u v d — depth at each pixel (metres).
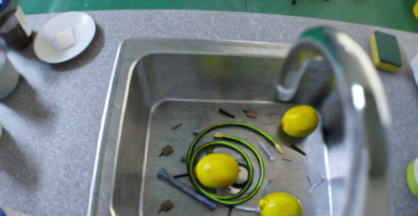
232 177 0.582
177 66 0.624
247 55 0.591
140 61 0.586
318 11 1.946
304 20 0.650
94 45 0.594
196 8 1.901
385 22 1.950
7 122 0.500
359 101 0.131
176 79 0.664
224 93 0.708
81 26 0.607
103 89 0.543
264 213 0.551
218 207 0.608
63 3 1.922
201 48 0.593
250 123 0.706
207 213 0.601
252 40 0.612
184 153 0.665
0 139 0.481
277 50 0.598
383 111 0.127
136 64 0.579
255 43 0.603
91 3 1.917
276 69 0.625
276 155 0.669
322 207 0.610
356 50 0.149
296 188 0.631
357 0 2.047
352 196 0.126
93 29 0.591
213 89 0.694
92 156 0.478
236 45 0.599
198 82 0.672
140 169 0.623
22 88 0.538
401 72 0.592
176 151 0.666
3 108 0.514
